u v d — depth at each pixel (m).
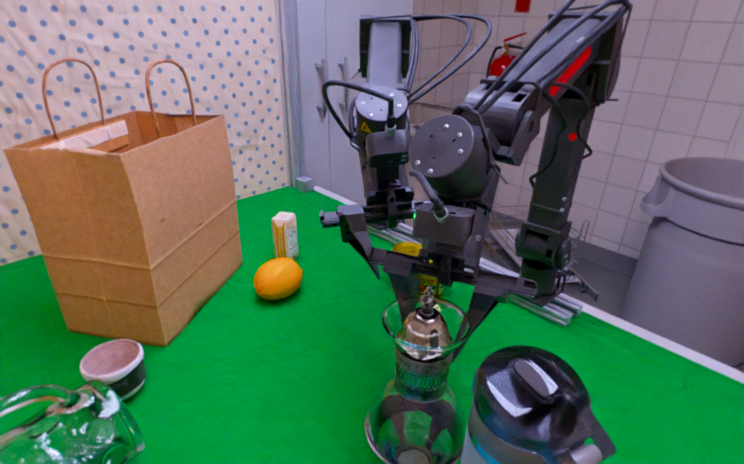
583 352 0.717
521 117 0.451
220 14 1.049
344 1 1.418
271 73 1.187
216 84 1.101
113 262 0.660
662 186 1.746
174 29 0.995
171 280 0.705
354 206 0.535
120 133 0.803
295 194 1.295
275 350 0.715
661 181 1.769
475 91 0.475
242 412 0.606
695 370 0.684
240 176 1.235
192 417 0.598
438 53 2.450
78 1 0.866
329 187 1.654
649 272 1.829
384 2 1.526
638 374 0.675
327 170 1.619
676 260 1.703
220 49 1.077
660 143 2.109
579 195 2.463
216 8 1.038
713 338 1.718
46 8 0.839
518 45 2.439
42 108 0.889
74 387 0.643
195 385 0.648
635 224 2.303
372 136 0.487
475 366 0.687
